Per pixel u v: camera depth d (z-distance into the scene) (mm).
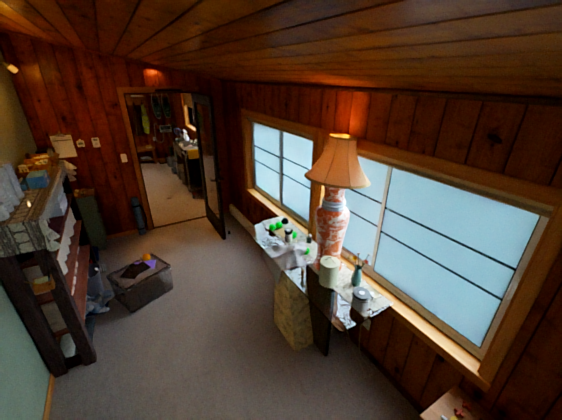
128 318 2895
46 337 2161
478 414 1623
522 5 473
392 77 1354
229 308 3031
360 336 2566
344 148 1949
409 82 1400
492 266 1550
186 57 2206
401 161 1790
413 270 2021
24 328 2052
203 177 4543
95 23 1473
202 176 4558
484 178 1382
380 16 639
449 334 1862
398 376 2239
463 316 1762
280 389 2256
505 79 980
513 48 674
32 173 2373
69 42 2927
